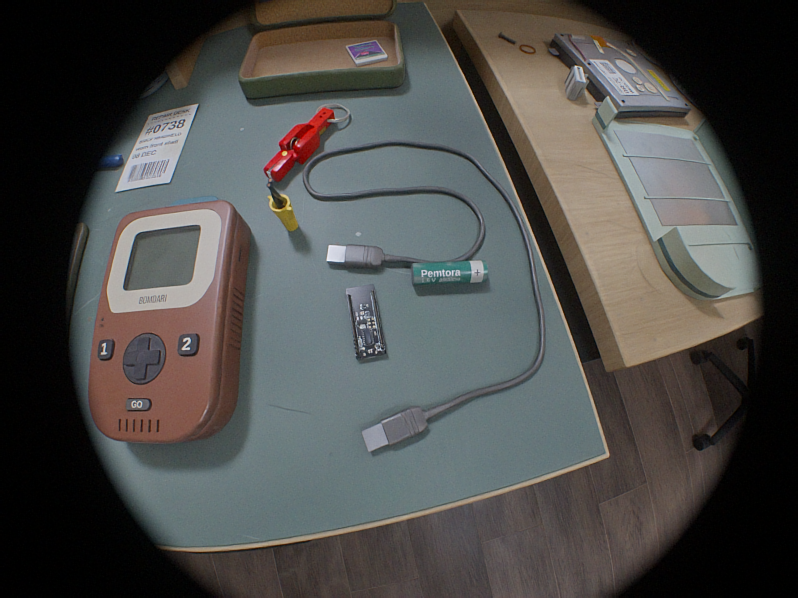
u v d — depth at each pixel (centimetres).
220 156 23.0
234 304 17.7
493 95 31.1
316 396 17.8
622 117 28.5
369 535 78.8
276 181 21.9
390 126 24.8
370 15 26.8
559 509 83.3
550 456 17.4
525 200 32.8
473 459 17.2
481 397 18.3
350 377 18.2
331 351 18.6
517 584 76.2
